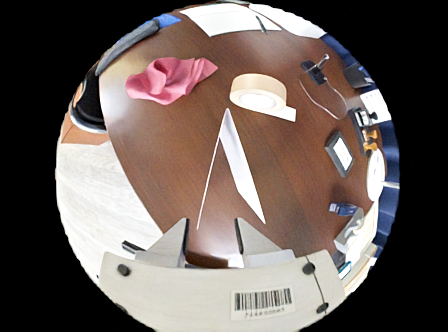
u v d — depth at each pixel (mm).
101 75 222
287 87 275
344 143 282
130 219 970
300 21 160
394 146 219
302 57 271
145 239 992
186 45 246
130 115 251
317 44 269
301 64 264
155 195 270
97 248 950
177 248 80
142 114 254
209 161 274
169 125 262
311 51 271
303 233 305
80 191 894
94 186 915
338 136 279
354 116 273
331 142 278
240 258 296
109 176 927
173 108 260
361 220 278
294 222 300
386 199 373
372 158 295
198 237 284
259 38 258
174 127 263
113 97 241
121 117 249
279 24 254
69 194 866
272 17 231
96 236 943
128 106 249
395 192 281
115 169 929
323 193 302
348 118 295
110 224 954
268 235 297
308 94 280
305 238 307
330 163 298
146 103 253
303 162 290
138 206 969
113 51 181
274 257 74
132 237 981
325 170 297
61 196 828
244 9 228
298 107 280
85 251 926
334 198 307
